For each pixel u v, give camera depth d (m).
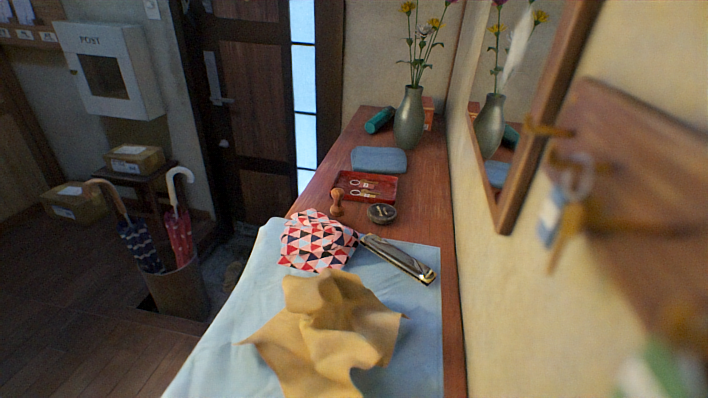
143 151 1.813
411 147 1.130
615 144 0.189
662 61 0.181
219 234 2.214
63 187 2.121
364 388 0.443
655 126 0.160
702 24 0.158
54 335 1.432
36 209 2.116
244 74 1.713
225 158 2.020
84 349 1.387
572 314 0.231
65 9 1.627
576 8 0.259
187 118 1.821
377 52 1.458
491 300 0.415
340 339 0.451
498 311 0.383
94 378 1.291
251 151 1.953
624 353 0.176
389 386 0.447
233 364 0.461
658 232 0.139
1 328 1.446
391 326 0.497
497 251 0.421
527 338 0.296
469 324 0.503
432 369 0.471
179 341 1.442
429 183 0.939
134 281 1.710
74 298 1.600
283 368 0.435
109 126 1.952
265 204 2.145
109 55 1.552
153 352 1.393
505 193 0.365
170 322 1.518
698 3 0.163
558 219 0.209
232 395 0.427
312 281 0.486
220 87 1.781
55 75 1.838
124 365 1.339
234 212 2.239
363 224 0.756
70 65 1.620
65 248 1.885
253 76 1.710
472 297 0.510
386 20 1.386
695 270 0.127
